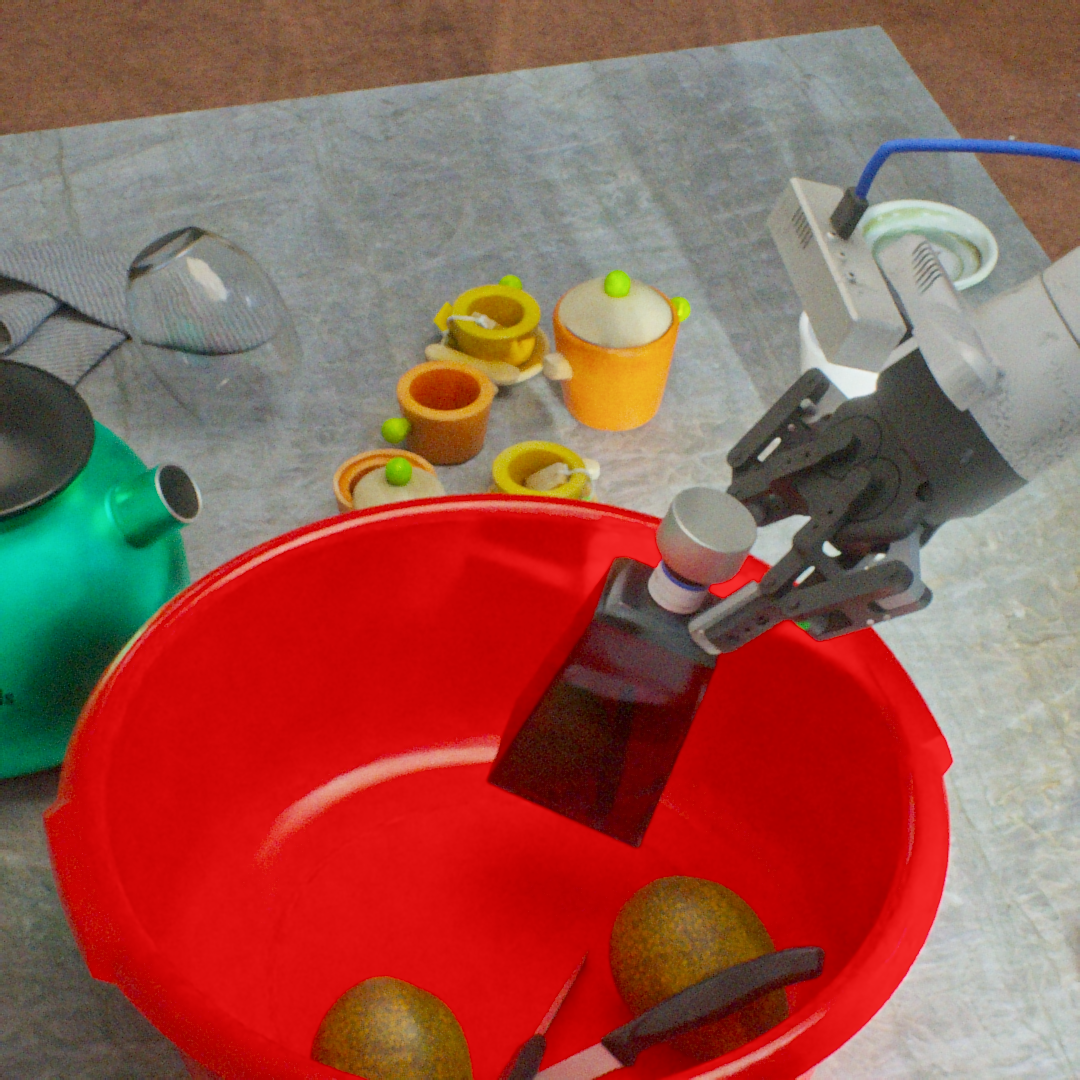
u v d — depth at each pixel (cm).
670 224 178.5
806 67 193.6
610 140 185.7
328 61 327.7
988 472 114.7
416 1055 118.2
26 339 166.2
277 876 135.1
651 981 123.6
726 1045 124.0
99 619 134.0
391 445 160.6
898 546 115.8
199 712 131.5
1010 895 136.1
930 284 112.6
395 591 136.8
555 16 337.3
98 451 137.7
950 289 112.7
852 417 120.0
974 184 183.3
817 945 131.8
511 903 134.1
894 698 126.2
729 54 194.5
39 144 182.9
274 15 335.1
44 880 134.6
